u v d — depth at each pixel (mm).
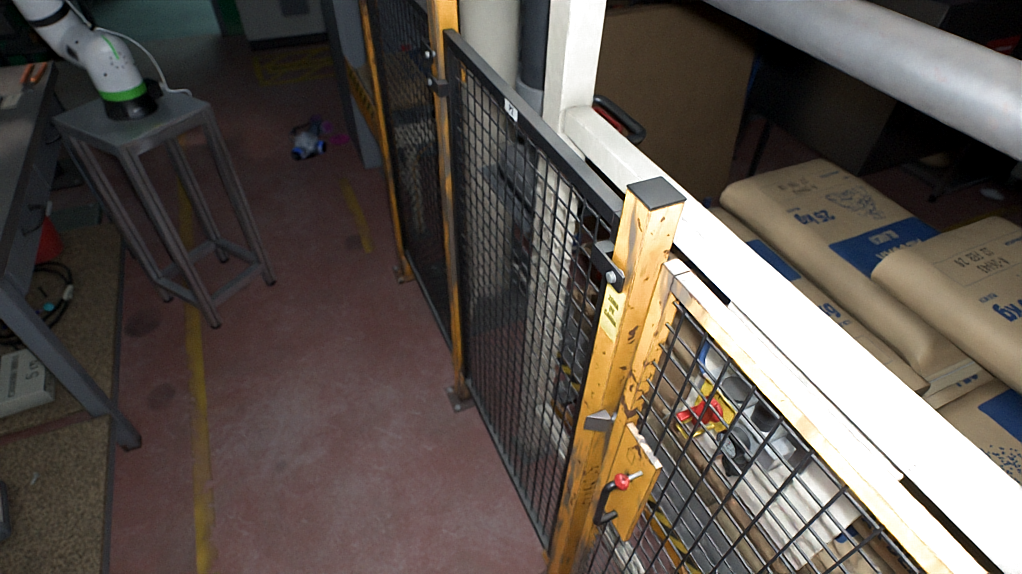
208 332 2324
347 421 2047
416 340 2332
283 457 1937
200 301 2209
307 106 3749
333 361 2239
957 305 1176
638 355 765
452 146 1315
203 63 4169
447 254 1622
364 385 2162
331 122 3607
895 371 1170
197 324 2352
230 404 2081
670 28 2395
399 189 2235
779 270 1385
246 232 2313
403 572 1685
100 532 1518
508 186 1740
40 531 1515
